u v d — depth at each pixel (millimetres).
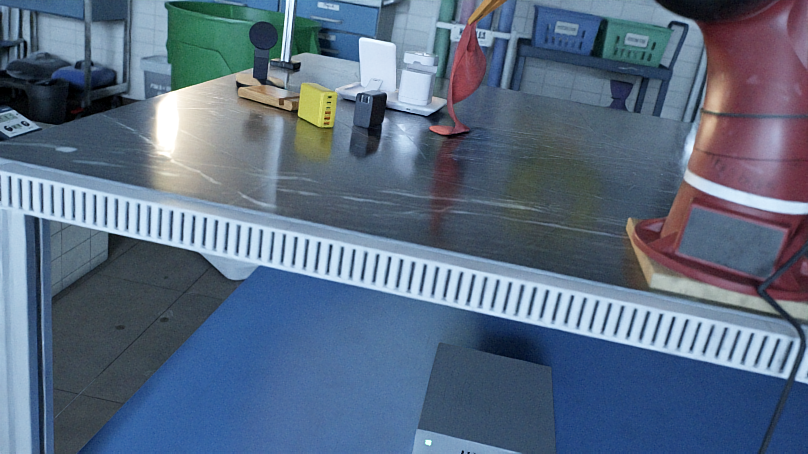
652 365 1771
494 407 1299
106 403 1678
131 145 926
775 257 718
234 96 1312
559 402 1545
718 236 740
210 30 2647
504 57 3404
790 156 705
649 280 742
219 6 3132
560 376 1650
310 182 897
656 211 1023
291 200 822
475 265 732
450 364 1417
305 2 3279
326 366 1534
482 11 1230
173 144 960
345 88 1460
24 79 3837
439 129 1307
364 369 1547
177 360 1468
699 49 3652
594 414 1522
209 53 2694
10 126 2045
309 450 1268
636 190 1121
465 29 1274
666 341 713
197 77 2743
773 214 723
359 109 1232
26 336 891
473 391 1338
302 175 920
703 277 728
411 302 1892
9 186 783
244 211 775
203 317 2123
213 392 1384
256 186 850
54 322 1970
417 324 1781
